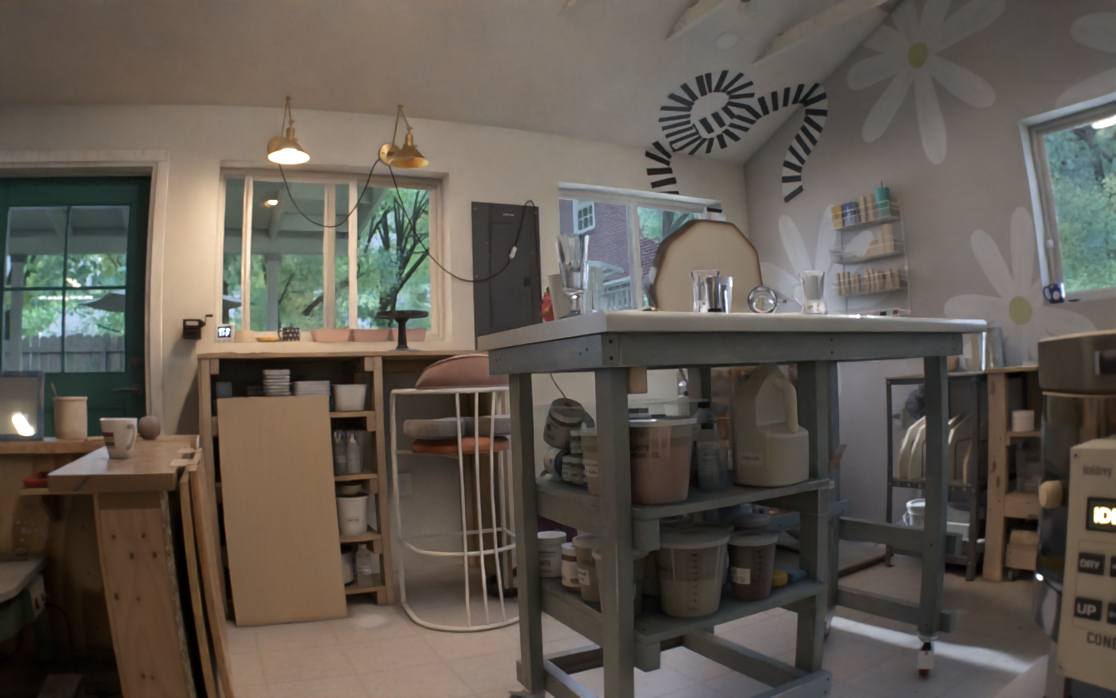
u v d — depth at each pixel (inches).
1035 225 108.82
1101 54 92.75
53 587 78.41
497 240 149.94
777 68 148.80
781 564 122.01
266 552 102.46
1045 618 26.09
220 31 108.10
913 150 133.80
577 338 54.16
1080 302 100.94
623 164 166.02
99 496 48.73
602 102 150.78
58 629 78.02
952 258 126.93
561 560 65.48
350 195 141.52
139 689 48.46
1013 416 98.03
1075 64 97.15
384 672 83.97
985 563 100.05
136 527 50.02
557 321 56.32
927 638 69.95
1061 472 25.68
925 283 133.42
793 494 62.71
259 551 102.00
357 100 134.20
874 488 145.72
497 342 68.05
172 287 119.75
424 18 118.61
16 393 79.29
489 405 127.31
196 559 54.39
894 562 119.44
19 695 63.38
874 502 145.52
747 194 182.70
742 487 59.39
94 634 80.42
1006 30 108.82
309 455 108.58
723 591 61.01
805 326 57.97
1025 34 105.24
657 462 53.40
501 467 121.16
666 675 81.11
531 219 153.99
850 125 149.20
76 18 94.12
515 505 69.63
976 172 119.97
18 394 79.40
